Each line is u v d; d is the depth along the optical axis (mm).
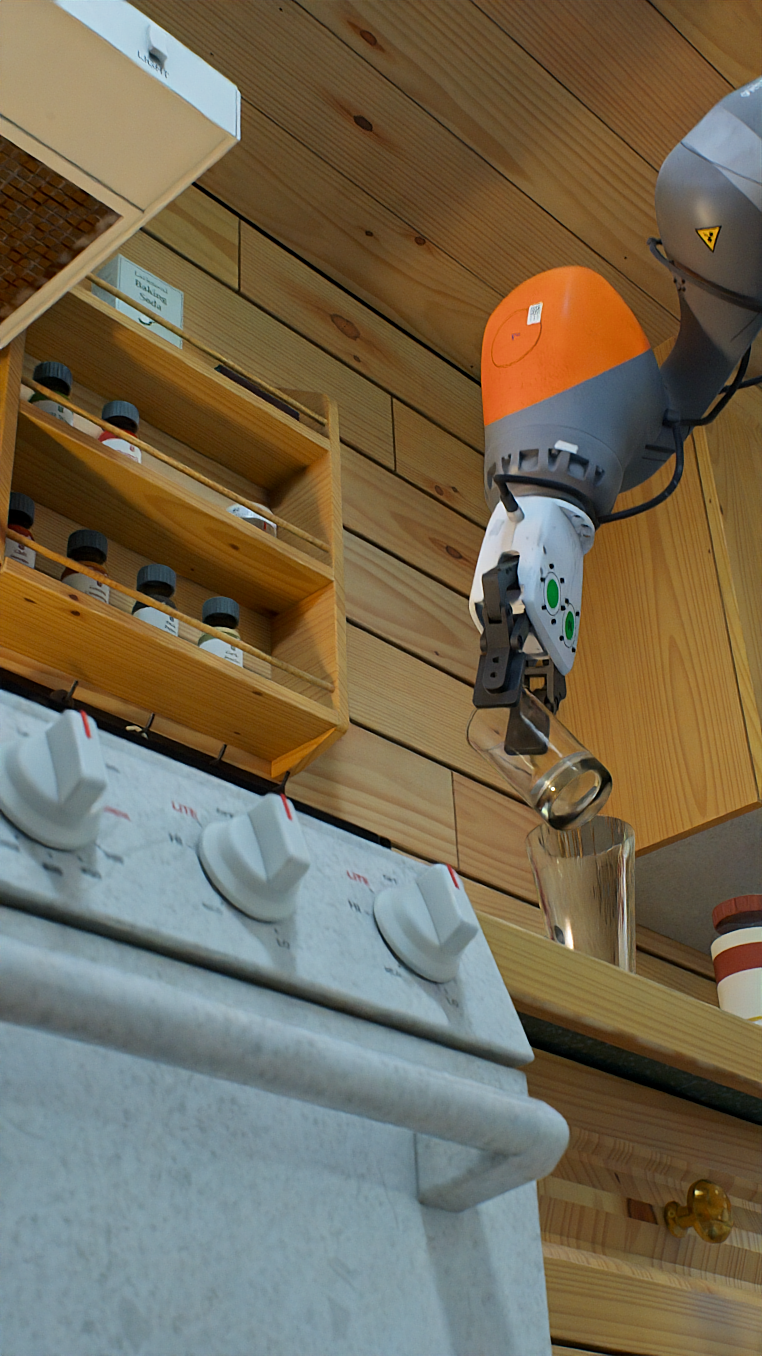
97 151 1354
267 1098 651
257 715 1672
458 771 2009
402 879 808
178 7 1895
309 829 778
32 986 513
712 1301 952
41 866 616
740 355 1259
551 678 1171
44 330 1711
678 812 1937
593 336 1227
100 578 1536
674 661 2027
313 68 1969
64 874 622
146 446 1661
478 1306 690
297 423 1864
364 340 2250
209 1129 624
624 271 2263
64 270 1456
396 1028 731
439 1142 690
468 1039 749
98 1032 532
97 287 1815
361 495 2091
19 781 622
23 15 1247
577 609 1200
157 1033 544
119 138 1343
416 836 1887
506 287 2279
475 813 1989
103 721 759
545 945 905
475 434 2367
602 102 2027
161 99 1313
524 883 2003
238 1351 593
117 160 1362
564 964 911
